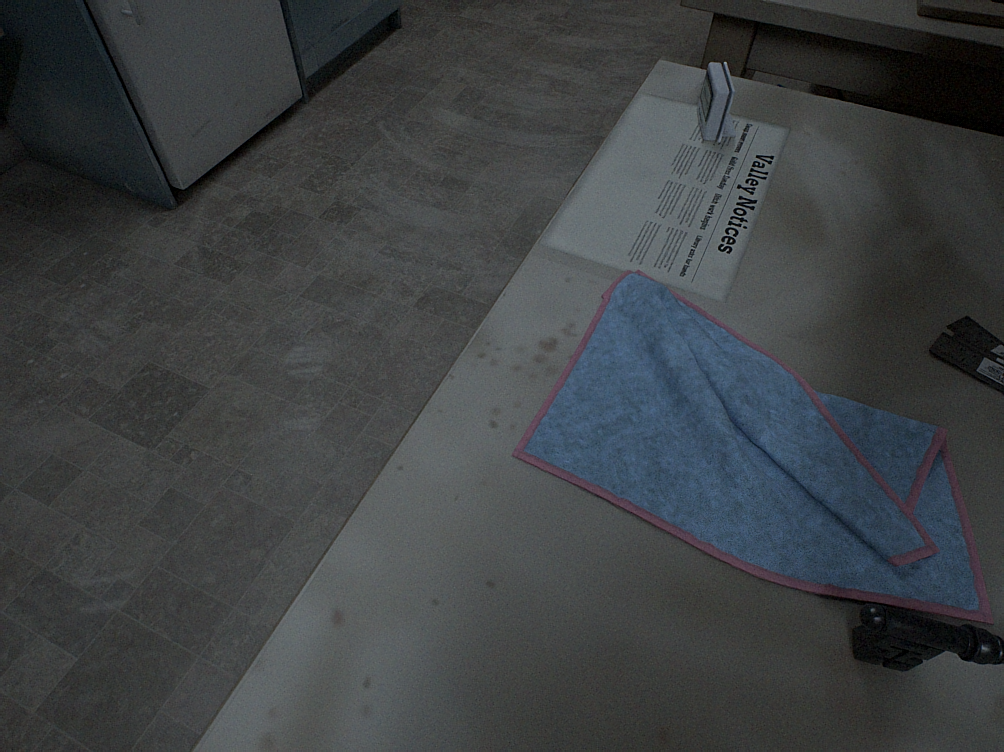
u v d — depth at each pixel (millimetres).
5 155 1884
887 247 594
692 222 613
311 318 1554
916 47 760
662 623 388
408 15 2528
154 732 1017
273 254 1690
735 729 353
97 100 1590
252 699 361
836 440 459
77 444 1336
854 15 769
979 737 352
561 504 434
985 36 739
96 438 1345
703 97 697
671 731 353
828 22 780
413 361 1475
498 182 1884
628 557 412
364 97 2161
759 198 636
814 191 644
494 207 1814
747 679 369
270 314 1561
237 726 352
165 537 1214
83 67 1522
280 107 2004
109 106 1586
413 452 458
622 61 2320
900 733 353
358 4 2181
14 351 1485
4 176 1884
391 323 1546
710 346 481
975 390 495
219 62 1740
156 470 1300
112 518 1236
